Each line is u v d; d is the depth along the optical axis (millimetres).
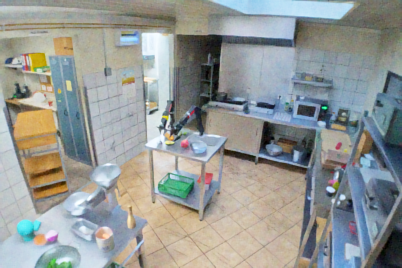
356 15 2046
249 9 2841
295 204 3206
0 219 2252
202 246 2514
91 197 1478
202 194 2680
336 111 3576
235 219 2910
